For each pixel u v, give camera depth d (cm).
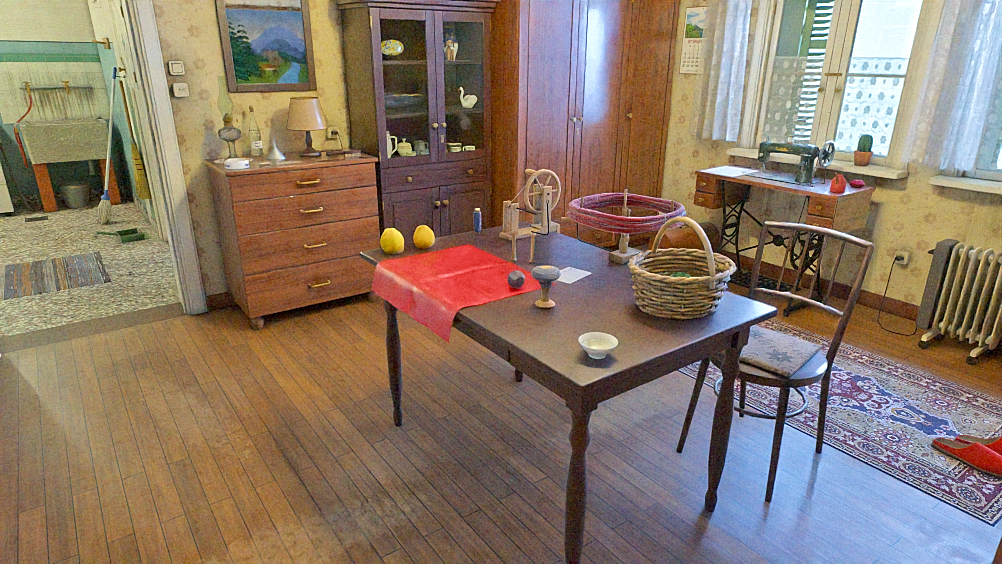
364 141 378.6
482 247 243.9
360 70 363.0
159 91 327.1
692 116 443.8
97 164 645.1
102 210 550.6
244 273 333.5
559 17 389.1
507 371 306.9
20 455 242.7
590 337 161.1
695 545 200.1
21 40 584.0
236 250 334.7
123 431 257.7
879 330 355.2
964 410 275.9
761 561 194.2
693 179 474.1
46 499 219.3
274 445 248.8
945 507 218.2
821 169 394.3
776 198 422.7
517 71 383.8
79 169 637.5
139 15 313.0
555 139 415.3
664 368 173.5
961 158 333.3
